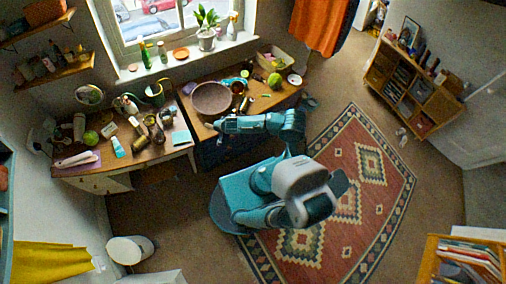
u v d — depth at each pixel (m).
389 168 0.491
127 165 0.740
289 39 1.447
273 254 0.459
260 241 0.616
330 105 1.503
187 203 1.034
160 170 1.118
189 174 1.256
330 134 1.225
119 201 1.049
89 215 0.730
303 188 0.126
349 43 2.301
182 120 0.953
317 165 0.138
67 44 0.792
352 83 1.632
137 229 0.830
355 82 1.625
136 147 0.788
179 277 0.395
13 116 0.591
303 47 1.637
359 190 0.566
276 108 1.016
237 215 0.416
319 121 1.396
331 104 1.509
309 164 0.148
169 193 1.121
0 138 0.284
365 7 2.271
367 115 1.176
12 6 0.573
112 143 0.852
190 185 1.169
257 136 1.199
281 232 0.626
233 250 0.603
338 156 0.997
